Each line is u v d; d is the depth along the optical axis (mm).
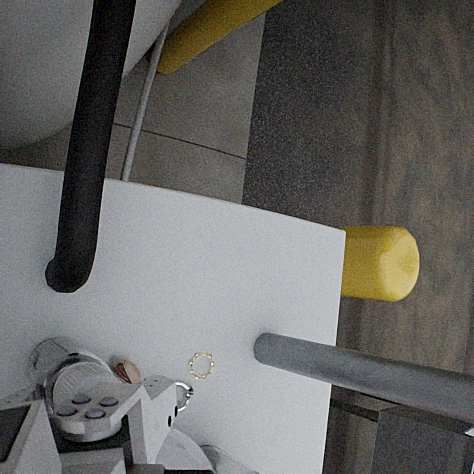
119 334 238
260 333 322
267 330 326
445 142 2522
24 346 196
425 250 2492
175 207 250
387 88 1973
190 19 876
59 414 107
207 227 271
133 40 381
